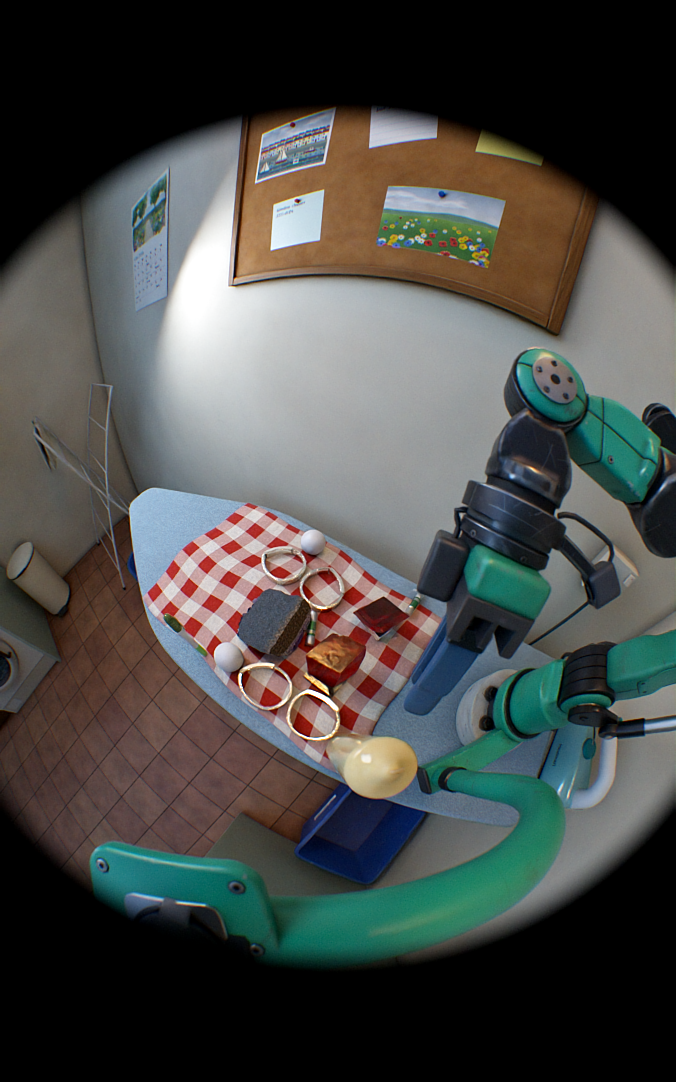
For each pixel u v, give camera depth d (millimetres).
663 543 53
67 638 862
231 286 294
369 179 90
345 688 333
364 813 645
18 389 396
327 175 93
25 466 617
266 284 281
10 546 627
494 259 124
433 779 177
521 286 132
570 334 139
